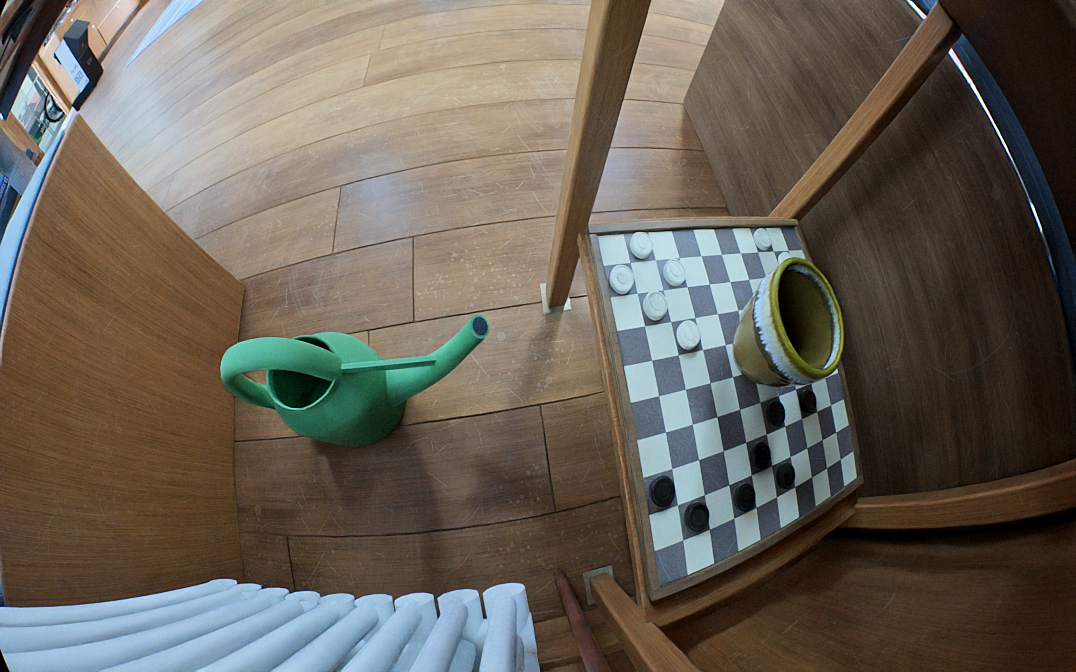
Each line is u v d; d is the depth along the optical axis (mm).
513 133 643
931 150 209
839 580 299
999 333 152
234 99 629
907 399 287
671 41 821
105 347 164
